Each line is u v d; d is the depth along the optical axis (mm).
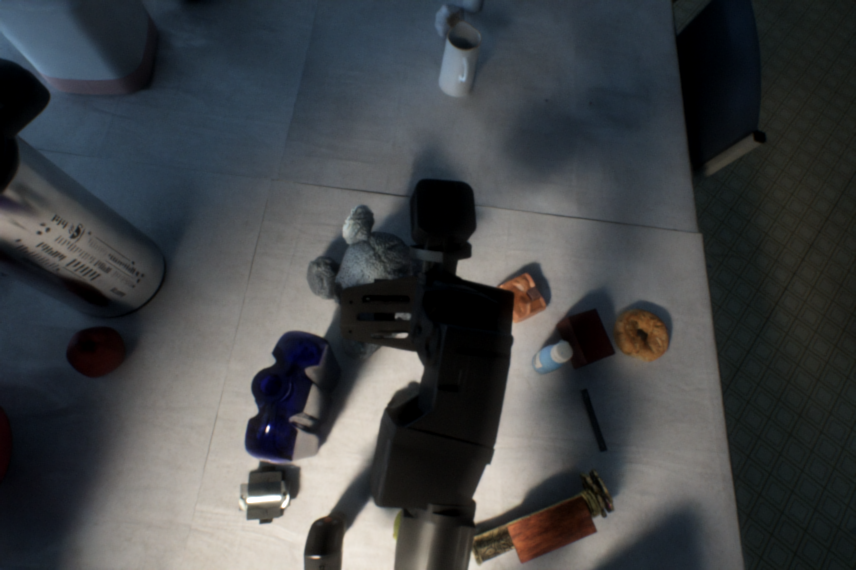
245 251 743
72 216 514
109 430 639
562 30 975
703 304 795
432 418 273
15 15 661
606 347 697
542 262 791
